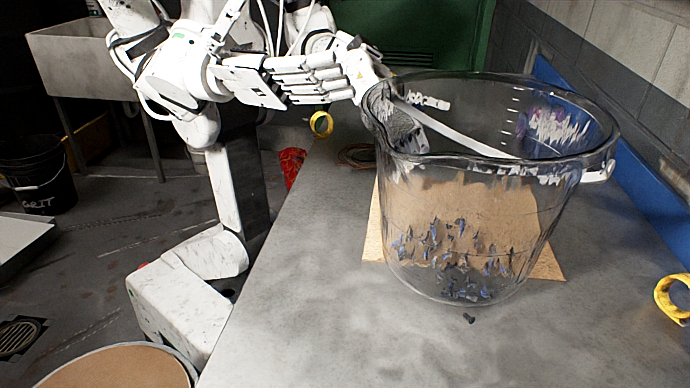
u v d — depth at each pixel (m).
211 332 1.187
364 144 1.037
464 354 0.532
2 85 2.298
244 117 1.028
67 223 2.229
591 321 0.579
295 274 0.649
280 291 0.619
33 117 2.441
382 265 0.669
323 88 0.491
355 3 2.539
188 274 1.382
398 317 0.581
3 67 2.262
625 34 0.953
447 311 0.591
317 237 0.727
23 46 2.285
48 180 2.182
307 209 0.798
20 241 1.922
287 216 0.778
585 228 0.760
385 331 0.560
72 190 2.338
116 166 2.757
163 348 0.885
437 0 2.468
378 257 0.681
